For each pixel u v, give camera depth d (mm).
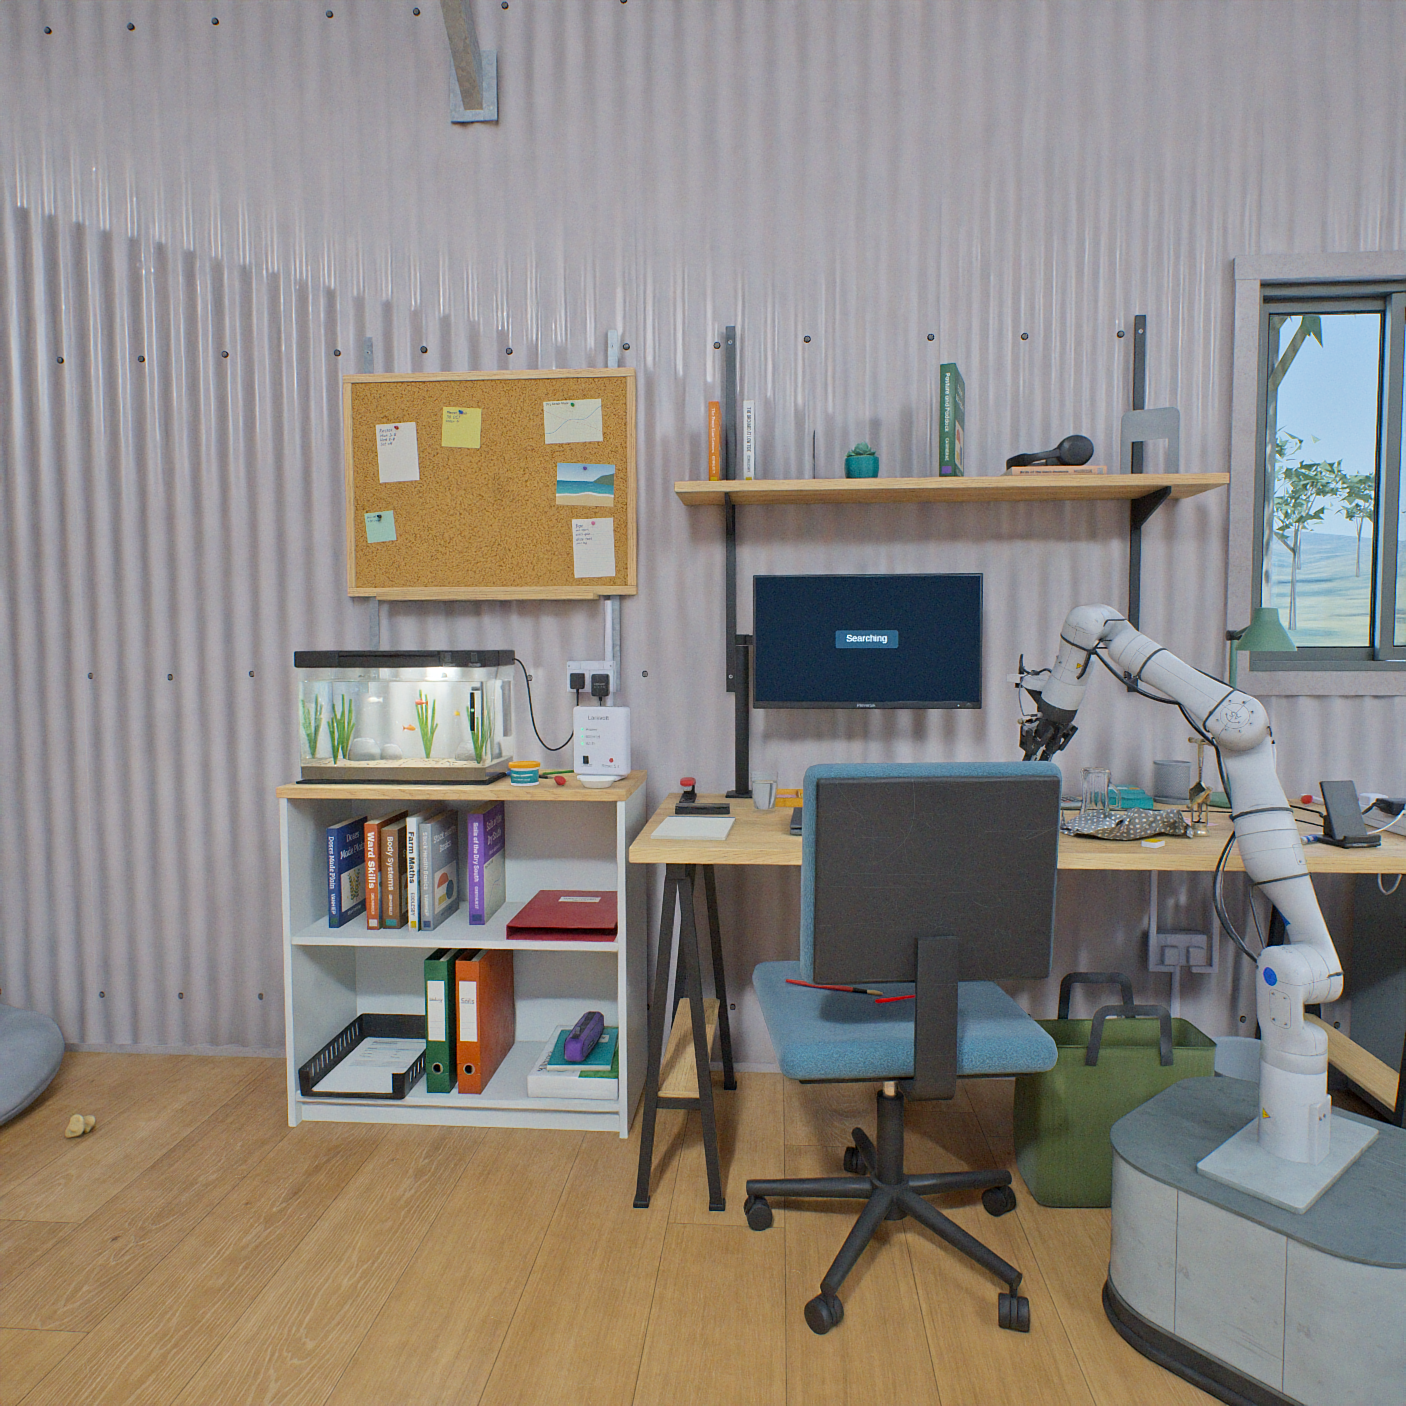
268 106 2489
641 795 2405
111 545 2595
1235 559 2361
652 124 2412
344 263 2498
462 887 2528
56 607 2612
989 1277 1706
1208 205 2332
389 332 2494
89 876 2643
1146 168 2336
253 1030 2632
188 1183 2011
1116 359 2359
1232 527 2357
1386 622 2384
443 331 2491
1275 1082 1526
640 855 1822
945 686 2265
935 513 2417
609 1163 2083
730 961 2530
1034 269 2373
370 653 2217
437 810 2382
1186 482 2139
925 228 2380
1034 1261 1750
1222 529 2377
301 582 2560
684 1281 1698
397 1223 1870
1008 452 2405
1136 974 2437
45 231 2560
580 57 2431
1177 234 2339
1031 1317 1605
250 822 2604
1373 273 2299
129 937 2650
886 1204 1734
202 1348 1540
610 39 2423
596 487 2447
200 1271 1729
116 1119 2283
